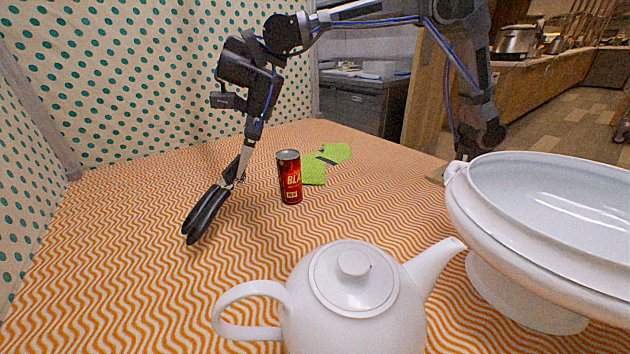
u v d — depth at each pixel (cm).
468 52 40.5
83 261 40.1
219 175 65.7
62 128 64.6
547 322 27.4
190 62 76.2
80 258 40.7
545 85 321.9
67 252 42.1
